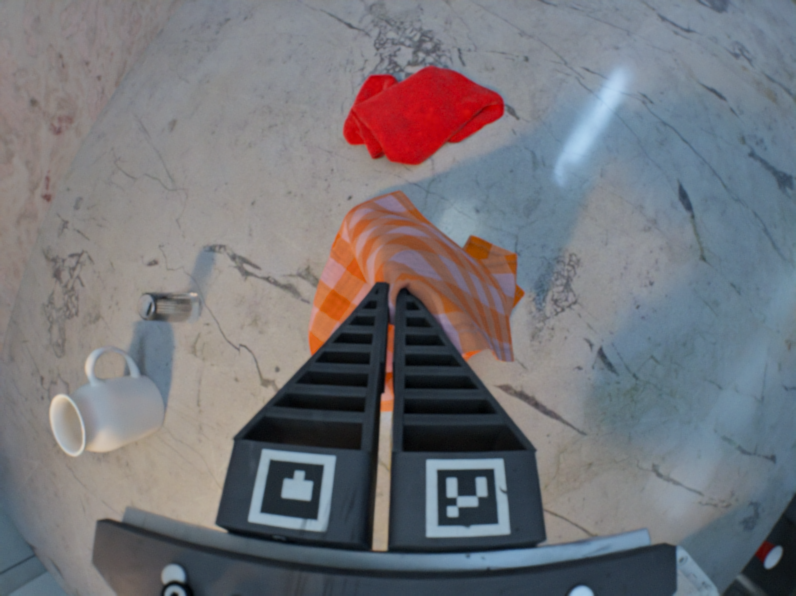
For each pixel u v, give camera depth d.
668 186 0.354
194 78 0.426
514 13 0.379
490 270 0.351
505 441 0.093
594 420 0.357
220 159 0.413
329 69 0.402
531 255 0.370
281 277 0.398
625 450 0.351
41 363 0.446
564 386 0.362
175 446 0.409
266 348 0.398
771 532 0.716
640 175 0.358
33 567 0.541
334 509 0.074
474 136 0.380
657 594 0.053
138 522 0.074
